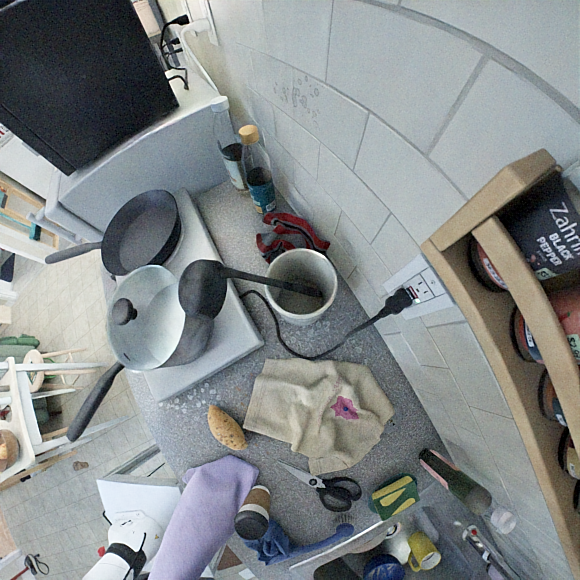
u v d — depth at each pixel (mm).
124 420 1111
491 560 199
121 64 171
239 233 467
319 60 133
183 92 342
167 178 423
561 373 54
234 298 356
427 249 109
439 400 311
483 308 95
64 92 149
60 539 726
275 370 395
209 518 215
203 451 349
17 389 481
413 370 360
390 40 78
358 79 121
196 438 356
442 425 339
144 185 395
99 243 320
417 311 250
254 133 266
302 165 316
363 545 407
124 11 114
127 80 198
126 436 1081
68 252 292
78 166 257
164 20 417
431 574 313
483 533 282
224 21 189
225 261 450
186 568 133
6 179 922
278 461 346
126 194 379
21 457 393
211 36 245
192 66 503
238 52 220
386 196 195
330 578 300
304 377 381
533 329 63
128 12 118
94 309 1305
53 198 267
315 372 387
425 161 128
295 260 336
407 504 286
